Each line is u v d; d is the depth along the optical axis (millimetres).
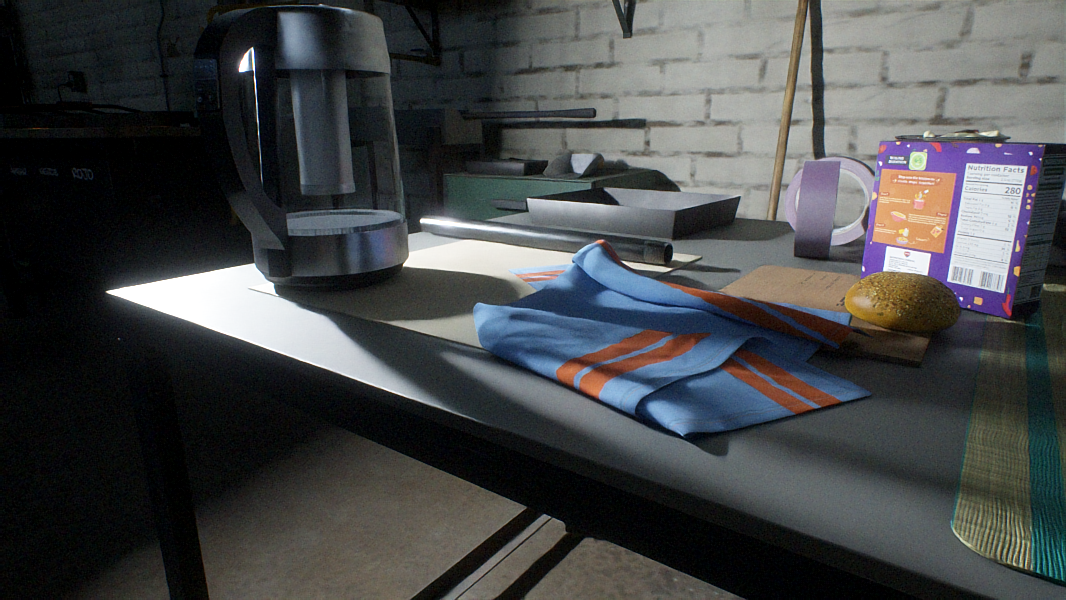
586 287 566
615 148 1947
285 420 1916
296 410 1984
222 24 487
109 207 2231
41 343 2631
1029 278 481
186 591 682
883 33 1508
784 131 1559
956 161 504
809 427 325
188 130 2381
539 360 389
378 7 2326
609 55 1892
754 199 1758
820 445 306
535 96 2059
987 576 217
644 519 294
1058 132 1377
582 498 314
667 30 1785
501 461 343
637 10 1811
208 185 2477
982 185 489
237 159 499
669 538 288
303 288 588
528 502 338
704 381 362
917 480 275
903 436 314
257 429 1861
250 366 487
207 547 1338
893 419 332
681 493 270
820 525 245
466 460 360
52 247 2571
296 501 1500
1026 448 297
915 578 220
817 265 692
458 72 2200
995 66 1409
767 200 1740
